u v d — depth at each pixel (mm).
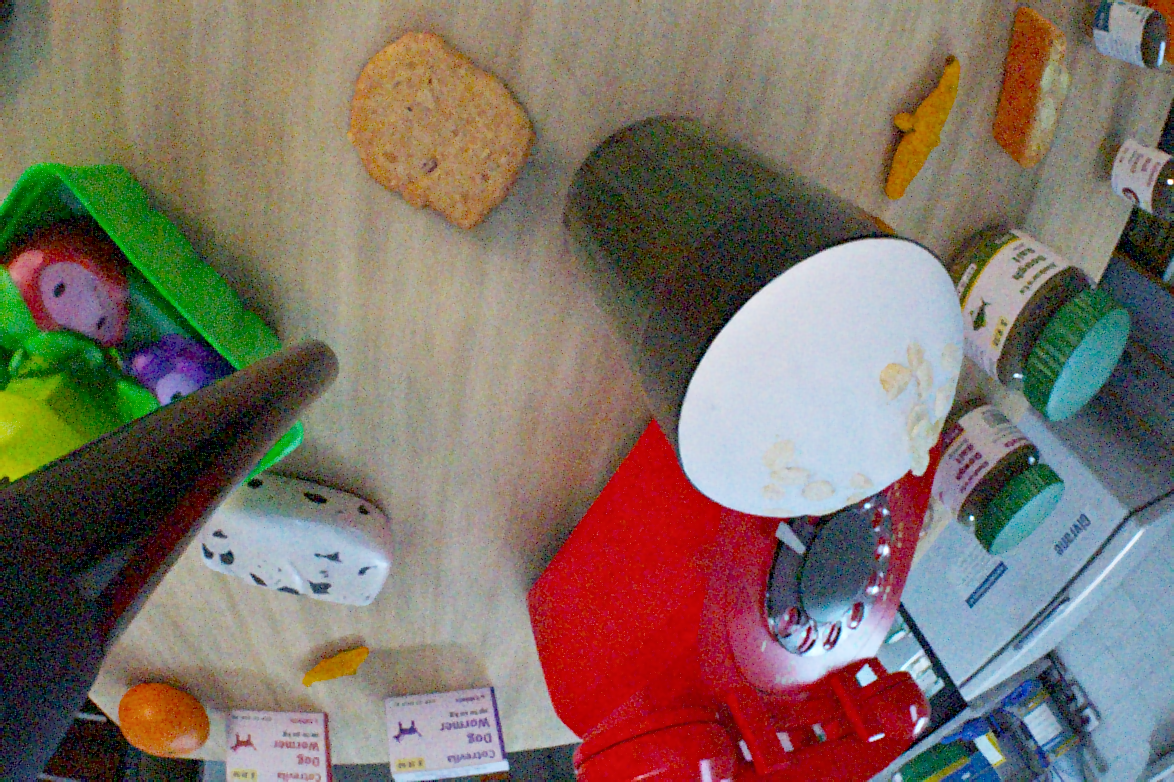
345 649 318
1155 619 1283
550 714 449
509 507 276
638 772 170
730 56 175
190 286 145
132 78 125
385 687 358
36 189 100
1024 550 1337
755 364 101
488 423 242
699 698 218
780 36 174
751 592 222
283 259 176
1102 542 1103
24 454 93
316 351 88
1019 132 202
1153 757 1122
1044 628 1226
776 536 218
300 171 161
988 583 1443
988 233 246
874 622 270
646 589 235
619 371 244
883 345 97
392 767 323
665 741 178
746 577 220
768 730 208
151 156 141
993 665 1367
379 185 172
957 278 250
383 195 174
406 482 249
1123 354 1516
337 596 247
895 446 105
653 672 223
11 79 105
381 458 237
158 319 138
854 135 204
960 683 1479
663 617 224
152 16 116
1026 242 230
